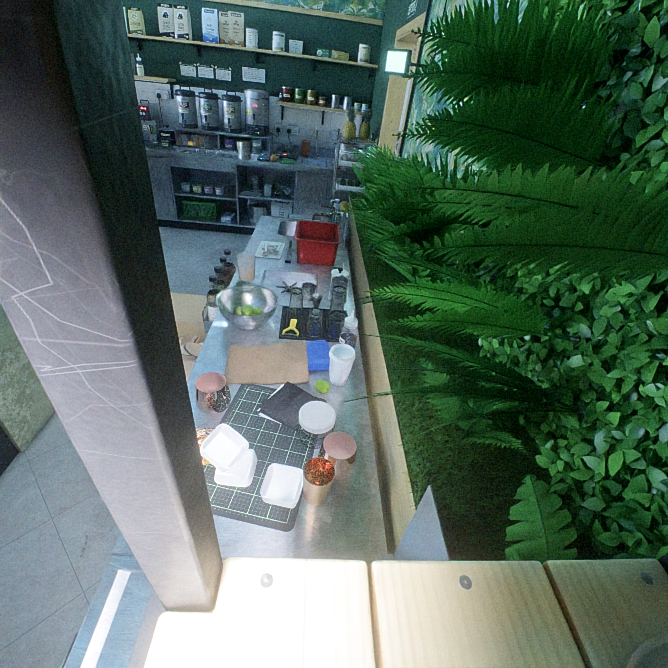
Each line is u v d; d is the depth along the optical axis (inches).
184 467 4.51
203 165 154.31
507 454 32.29
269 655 6.23
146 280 3.06
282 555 31.25
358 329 66.66
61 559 56.58
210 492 35.01
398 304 52.30
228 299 59.56
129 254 2.73
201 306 93.28
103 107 2.22
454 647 6.61
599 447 24.45
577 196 15.14
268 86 160.15
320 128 171.01
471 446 32.00
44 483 66.25
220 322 58.37
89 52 2.02
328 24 147.43
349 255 91.47
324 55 147.47
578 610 7.32
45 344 2.87
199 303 93.26
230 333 56.30
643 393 21.52
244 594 6.95
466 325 27.86
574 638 7.04
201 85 159.02
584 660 6.73
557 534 19.48
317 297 61.32
